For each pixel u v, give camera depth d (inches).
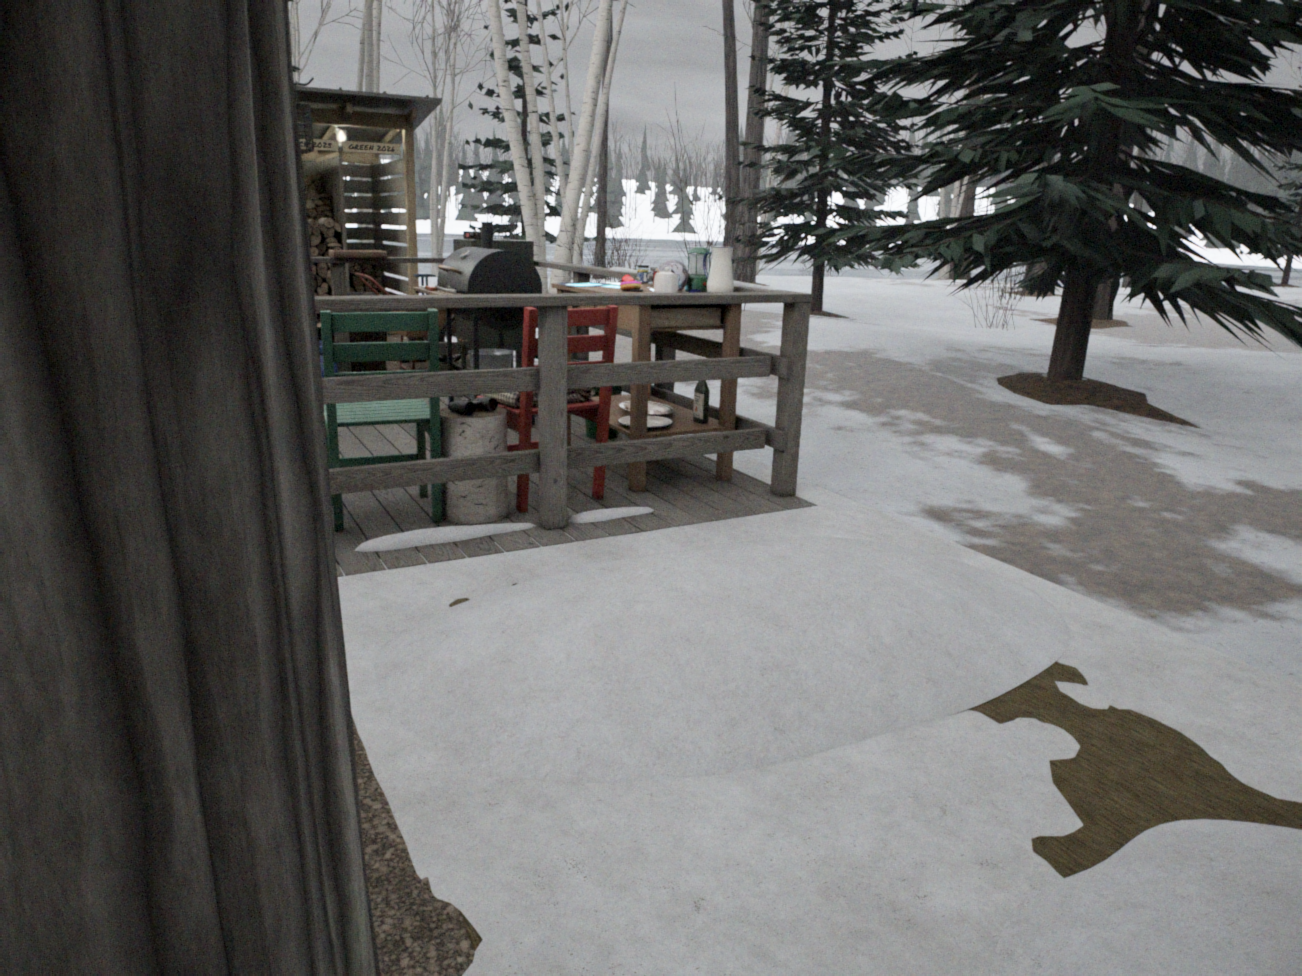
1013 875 66.98
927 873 67.01
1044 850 70.04
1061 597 120.13
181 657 13.25
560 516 140.33
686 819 72.53
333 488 124.82
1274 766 81.79
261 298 14.30
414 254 358.51
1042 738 85.79
